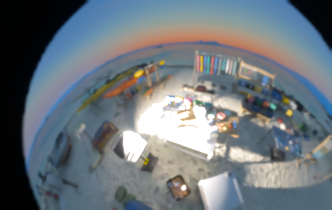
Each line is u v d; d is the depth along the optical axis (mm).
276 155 1764
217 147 2265
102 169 1841
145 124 2786
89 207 1061
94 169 1798
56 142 1639
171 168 1980
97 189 1468
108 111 3440
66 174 1364
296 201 947
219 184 1007
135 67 4666
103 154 2125
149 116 3001
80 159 1910
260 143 2265
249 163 1951
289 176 1502
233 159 2051
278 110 3324
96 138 1927
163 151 2232
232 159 2053
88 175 1642
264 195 1412
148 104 3435
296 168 1567
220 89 4078
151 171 1840
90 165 1850
